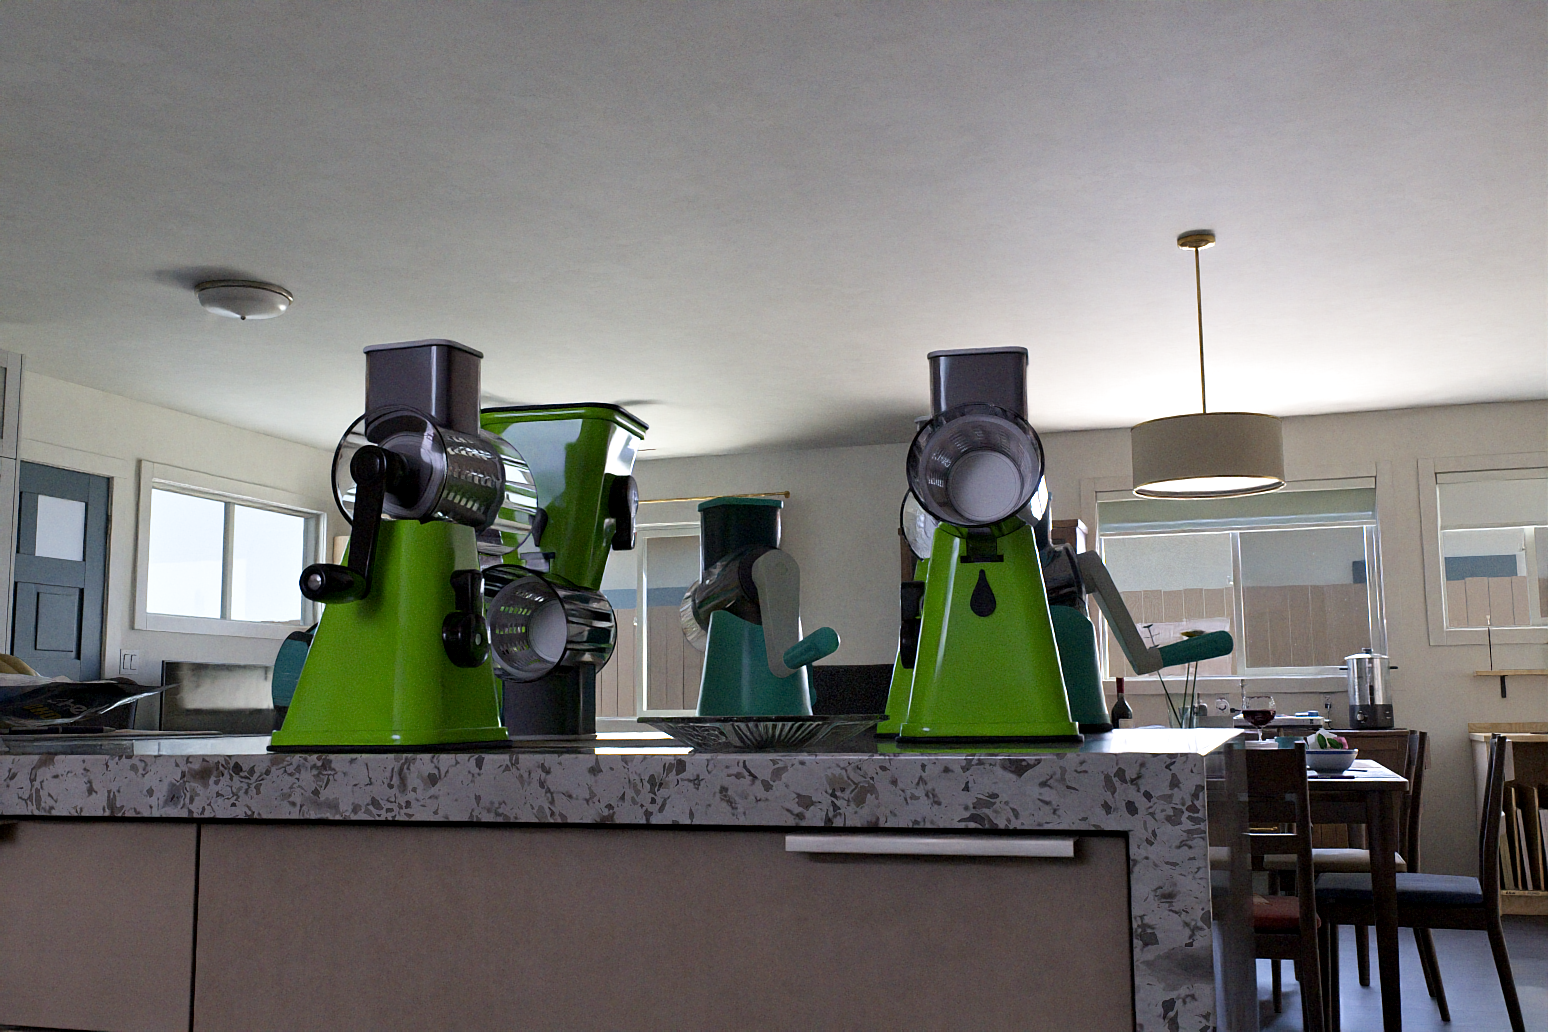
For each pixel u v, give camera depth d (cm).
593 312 565.0
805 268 512.0
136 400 711.2
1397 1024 372.6
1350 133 396.8
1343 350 638.0
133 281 518.7
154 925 99.4
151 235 469.7
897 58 348.3
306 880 96.2
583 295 542.0
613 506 134.1
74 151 399.7
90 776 99.5
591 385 690.1
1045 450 820.2
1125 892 80.4
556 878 90.8
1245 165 419.3
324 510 845.7
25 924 102.7
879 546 843.1
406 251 488.6
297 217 454.3
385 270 509.1
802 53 345.1
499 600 129.2
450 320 574.3
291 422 768.8
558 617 134.6
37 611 648.9
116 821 101.5
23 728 187.3
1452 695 742.3
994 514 115.3
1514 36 340.3
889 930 84.1
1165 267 515.4
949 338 610.2
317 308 555.4
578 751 94.3
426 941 93.0
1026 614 108.8
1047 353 637.7
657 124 385.7
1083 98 372.2
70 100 366.8
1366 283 537.5
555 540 129.9
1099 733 143.7
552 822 93.6
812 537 856.1
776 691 153.8
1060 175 425.6
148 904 99.8
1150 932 77.5
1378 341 623.0
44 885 102.6
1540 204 454.7
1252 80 362.6
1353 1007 471.8
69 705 116.6
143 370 650.9
